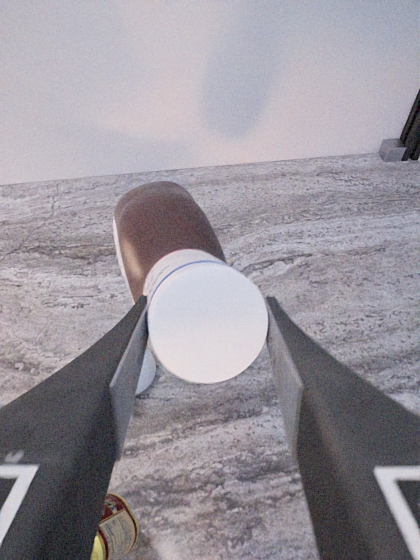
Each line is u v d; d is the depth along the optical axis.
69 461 0.074
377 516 0.063
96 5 0.653
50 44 0.686
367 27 0.744
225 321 0.142
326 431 0.083
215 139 0.875
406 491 0.066
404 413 0.087
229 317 0.143
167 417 0.590
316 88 0.821
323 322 0.688
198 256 0.164
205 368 0.144
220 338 0.143
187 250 0.189
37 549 0.059
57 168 0.869
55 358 0.642
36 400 0.090
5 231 0.799
